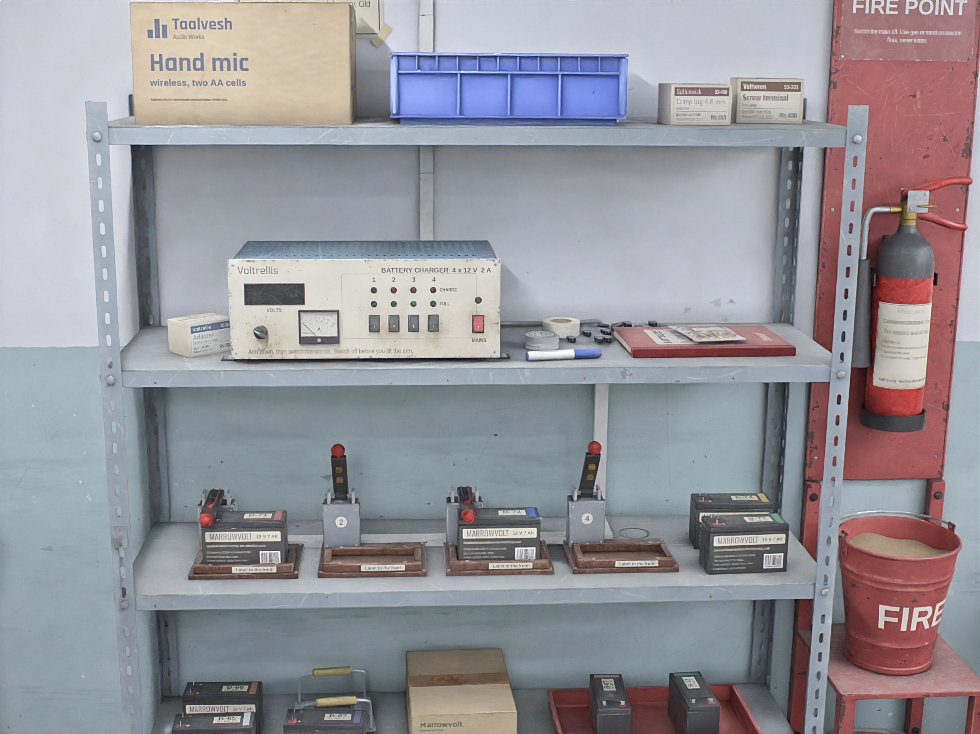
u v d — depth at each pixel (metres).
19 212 2.578
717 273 2.692
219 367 2.287
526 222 2.644
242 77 2.202
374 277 2.287
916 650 2.630
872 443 2.783
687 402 2.751
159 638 2.772
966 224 2.602
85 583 2.760
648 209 2.653
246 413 2.698
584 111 2.256
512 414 2.733
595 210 2.647
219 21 2.179
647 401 2.745
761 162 2.645
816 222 2.680
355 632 2.822
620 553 2.546
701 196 2.654
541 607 2.836
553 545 2.613
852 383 2.750
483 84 2.241
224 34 2.184
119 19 2.507
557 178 2.628
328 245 2.440
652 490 2.790
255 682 2.671
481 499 2.560
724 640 2.880
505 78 2.240
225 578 2.428
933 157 2.651
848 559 2.638
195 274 2.627
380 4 2.529
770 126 2.305
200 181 2.586
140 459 2.707
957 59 2.609
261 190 2.597
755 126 2.299
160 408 2.670
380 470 2.743
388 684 2.855
